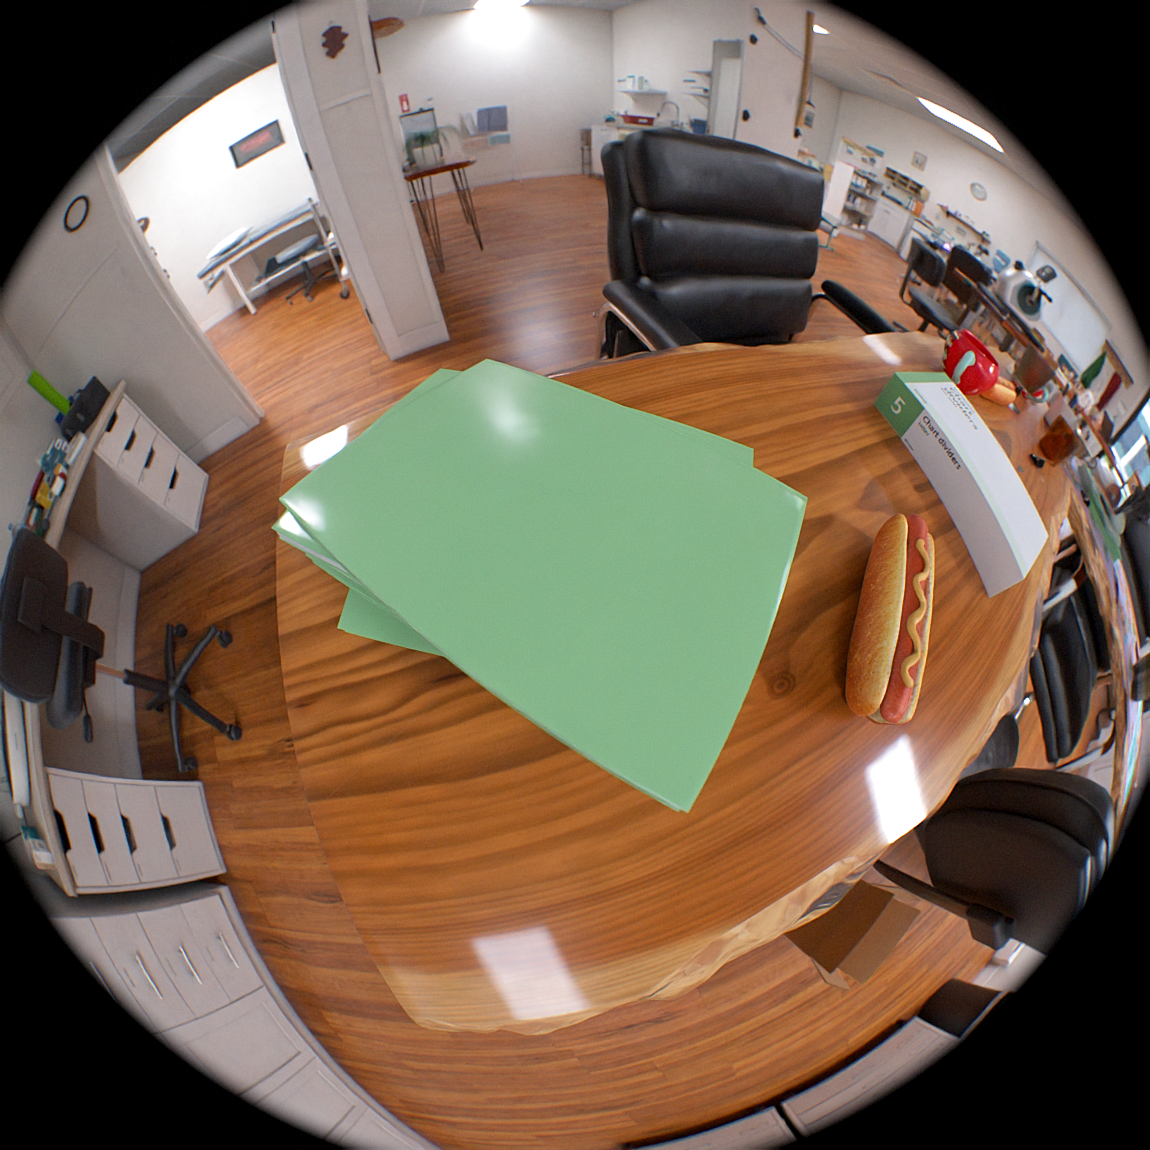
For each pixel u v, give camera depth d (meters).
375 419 0.299
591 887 0.159
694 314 0.600
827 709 0.190
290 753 0.859
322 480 0.170
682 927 0.143
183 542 1.189
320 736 0.195
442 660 0.215
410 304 1.309
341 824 0.173
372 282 1.132
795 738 0.185
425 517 0.157
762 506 0.171
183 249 1.391
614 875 0.161
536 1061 0.418
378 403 1.391
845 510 0.244
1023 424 0.316
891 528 0.197
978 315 1.529
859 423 0.283
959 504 0.224
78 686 0.337
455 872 0.163
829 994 0.418
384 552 0.146
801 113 0.930
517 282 1.764
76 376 0.511
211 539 1.180
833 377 0.310
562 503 0.164
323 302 1.956
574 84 2.010
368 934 0.140
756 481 0.181
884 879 0.597
